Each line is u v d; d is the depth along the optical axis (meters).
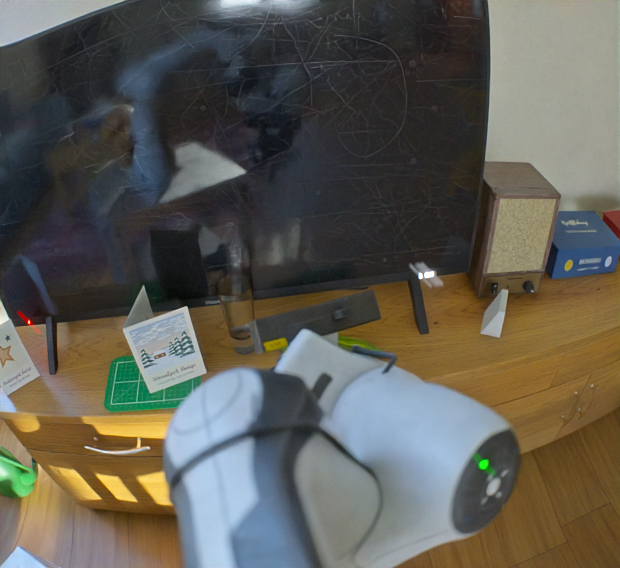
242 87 0.599
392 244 0.789
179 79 0.576
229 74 0.585
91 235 0.694
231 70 0.582
